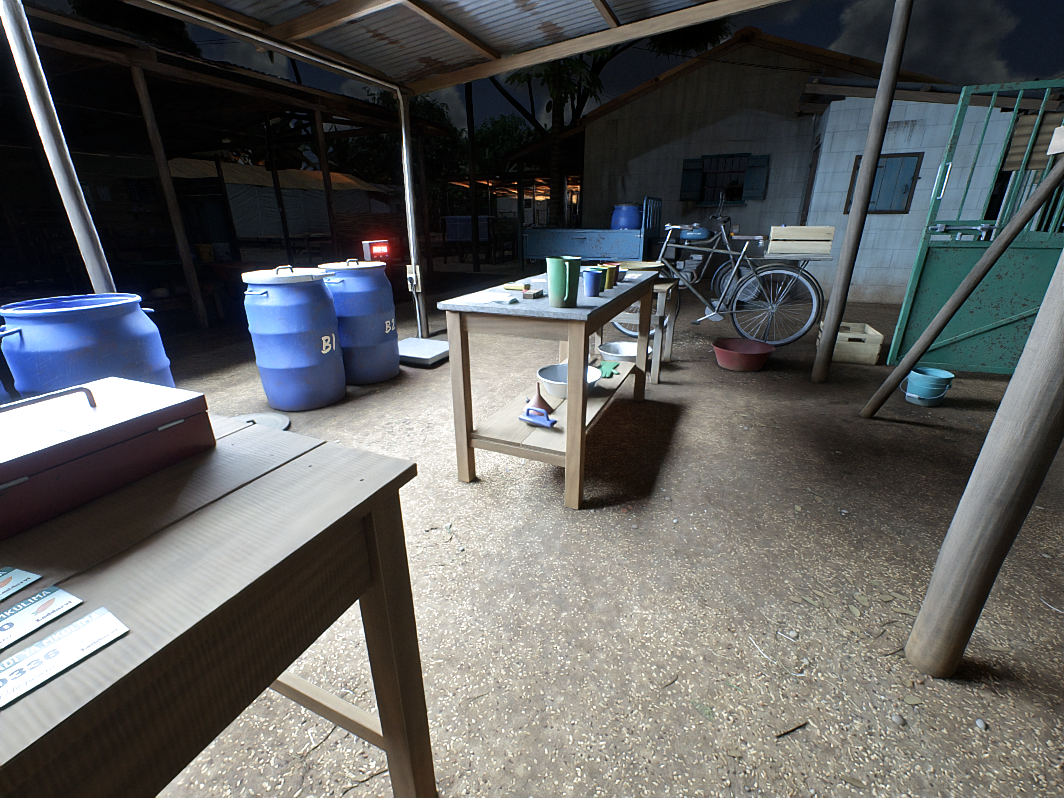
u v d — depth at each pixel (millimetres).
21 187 8729
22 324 1733
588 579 1516
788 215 7910
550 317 1622
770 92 7473
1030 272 2994
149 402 699
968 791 951
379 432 2575
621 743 1043
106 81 7134
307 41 3283
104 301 2101
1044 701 1125
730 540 1692
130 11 25397
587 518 1823
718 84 7717
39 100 1944
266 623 536
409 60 3784
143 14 25754
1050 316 903
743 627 1334
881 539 1690
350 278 3074
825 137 5830
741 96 7643
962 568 1089
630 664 1227
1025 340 3120
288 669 1222
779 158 7705
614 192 8929
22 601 451
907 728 1068
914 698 1133
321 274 2743
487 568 1568
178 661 448
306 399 2841
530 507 1896
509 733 1065
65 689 367
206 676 477
